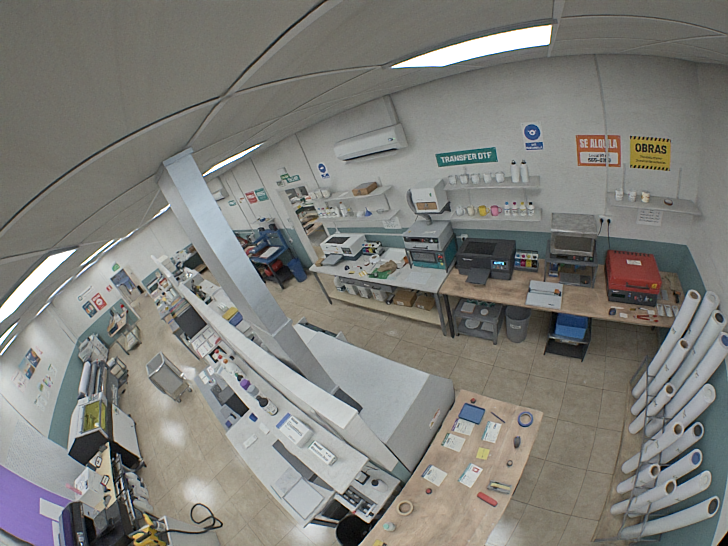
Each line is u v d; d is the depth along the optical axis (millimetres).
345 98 1522
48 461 1551
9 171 106
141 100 234
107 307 7355
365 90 1463
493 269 2627
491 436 1414
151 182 906
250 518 1945
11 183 122
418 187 2884
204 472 2570
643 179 1384
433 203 2846
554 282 2267
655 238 1515
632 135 1274
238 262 915
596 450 1367
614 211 1756
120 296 7765
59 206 319
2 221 148
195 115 445
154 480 2480
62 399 3340
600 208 1853
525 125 1940
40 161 152
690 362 786
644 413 1098
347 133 3284
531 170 2163
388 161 3193
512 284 2514
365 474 1477
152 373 3556
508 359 2677
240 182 5917
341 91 1113
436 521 1072
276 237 6140
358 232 4410
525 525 1185
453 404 1869
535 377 2331
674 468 465
